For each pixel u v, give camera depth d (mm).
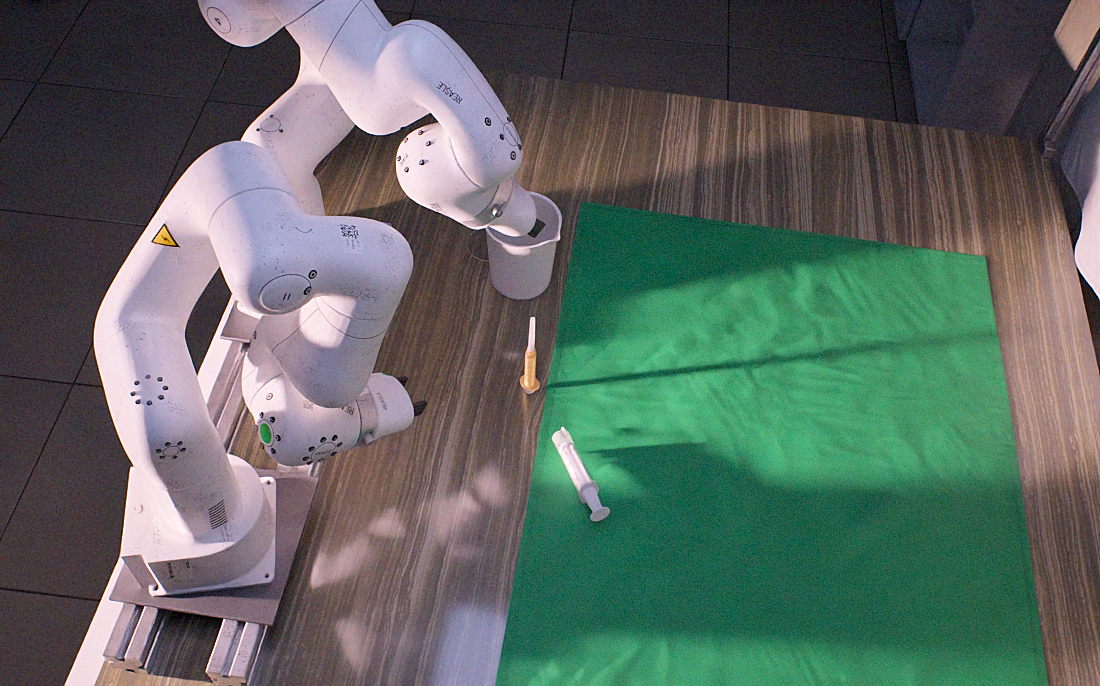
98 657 1097
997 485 1265
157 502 1006
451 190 988
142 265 931
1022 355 1388
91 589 1906
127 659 1055
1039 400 1344
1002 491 1260
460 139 948
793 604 1161
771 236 1498
